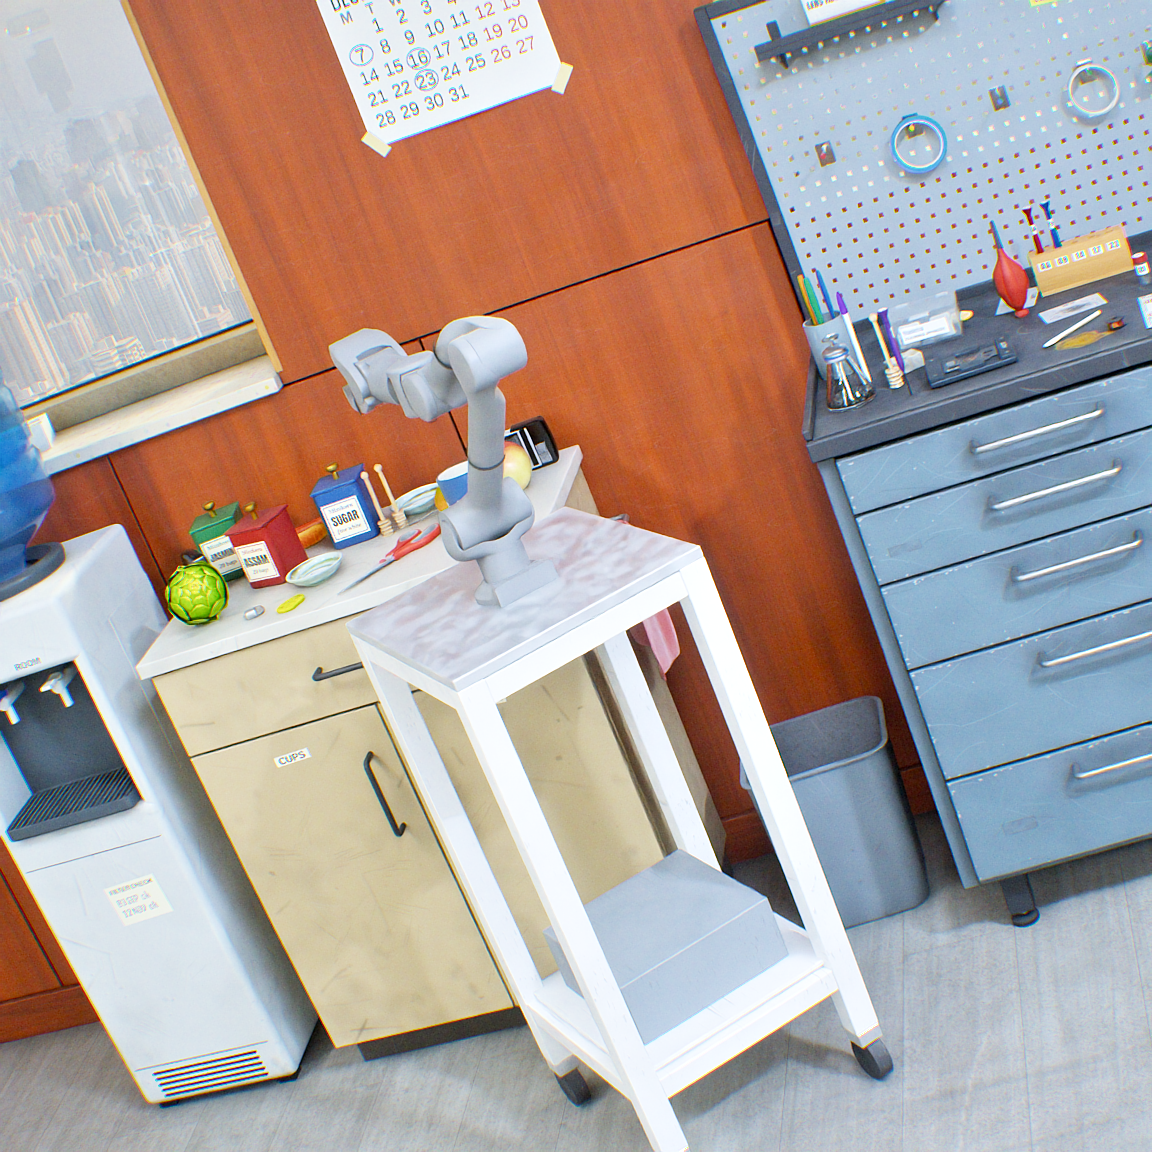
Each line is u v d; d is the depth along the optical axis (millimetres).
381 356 2785
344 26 3172
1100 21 2963
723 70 3067
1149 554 2801
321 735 3178
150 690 3399
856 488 2821
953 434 2772
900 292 3174
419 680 2666
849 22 2940
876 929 3283
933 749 2983
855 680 3503
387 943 3315
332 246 3321
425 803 3202
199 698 3182
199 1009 3460
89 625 3260
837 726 3383
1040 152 3056
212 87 3239
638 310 3298
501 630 2617
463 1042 3436
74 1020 4006
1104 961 2955
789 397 3323
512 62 3160
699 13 3037
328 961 3346
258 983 3456
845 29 2945
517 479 3212
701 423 3360
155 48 3224
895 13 2926
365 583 3110
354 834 3241
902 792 3299
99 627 3291
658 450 3388
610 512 3441
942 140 3042
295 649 3125
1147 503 2772
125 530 3573
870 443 2791
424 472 3456
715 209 3217
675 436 3374
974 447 2742
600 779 3145
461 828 2963
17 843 3378
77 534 3588
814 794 3216
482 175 3243
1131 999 2843
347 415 3433
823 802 3221
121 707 3286
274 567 3258
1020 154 3062
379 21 3162
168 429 3461
